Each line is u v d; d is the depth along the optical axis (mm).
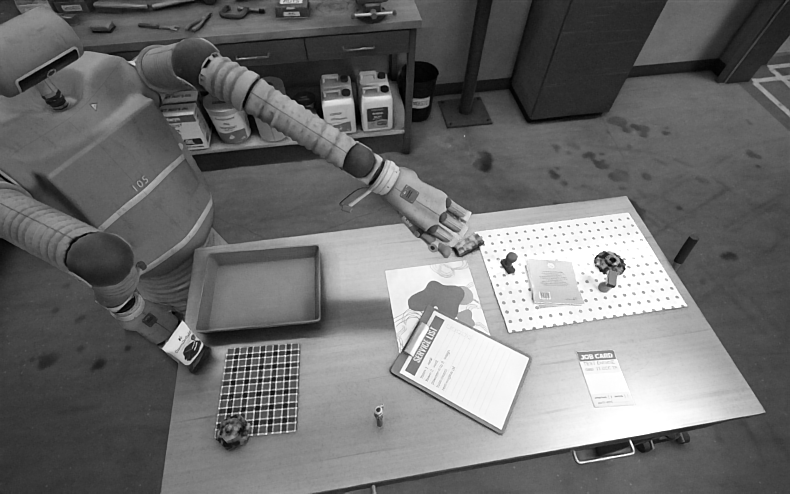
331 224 2445
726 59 3221
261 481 941
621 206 1412
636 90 3203
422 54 2864
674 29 3007
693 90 3203
